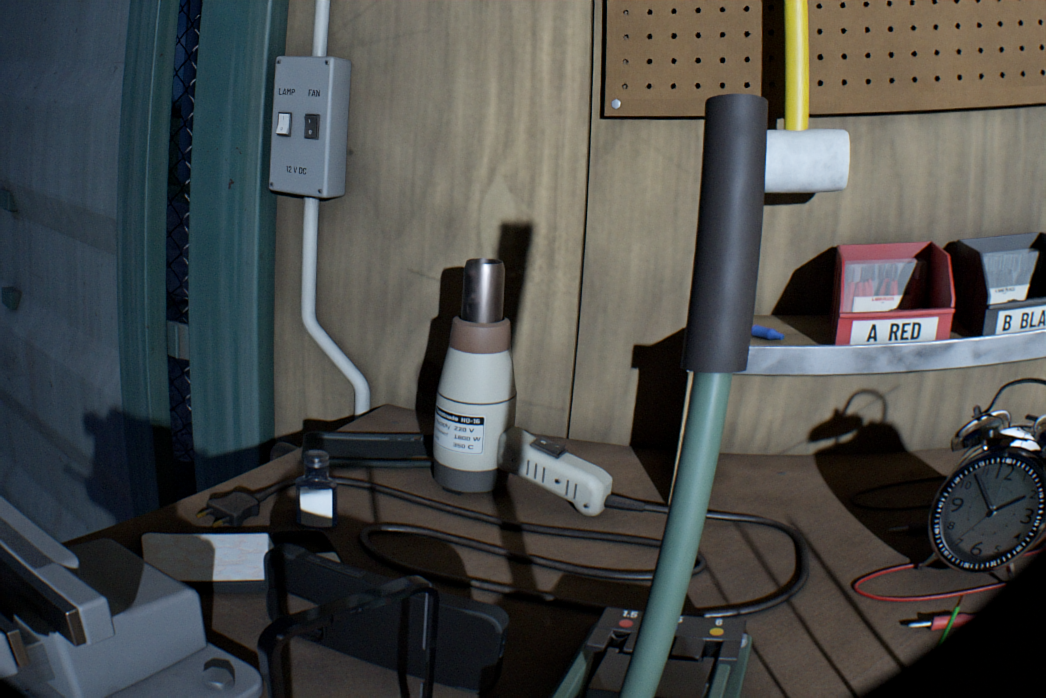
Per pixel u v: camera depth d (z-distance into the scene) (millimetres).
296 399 862
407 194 847
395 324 822
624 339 704
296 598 367
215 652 274
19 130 1271
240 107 931
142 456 948
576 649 314
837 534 407
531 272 764
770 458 589
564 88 787
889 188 613
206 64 971
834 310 533
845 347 472
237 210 907
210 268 912
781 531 436
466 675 275
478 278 613
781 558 392
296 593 325
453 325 614
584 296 733
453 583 403
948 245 570
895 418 550
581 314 730
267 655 166
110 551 300
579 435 699
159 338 993
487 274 613
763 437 611
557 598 374
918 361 439
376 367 822
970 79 575
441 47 861
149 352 972
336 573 319
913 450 529
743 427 624
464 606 291
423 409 785
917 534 366
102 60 1191
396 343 817
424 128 852
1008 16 564
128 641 230
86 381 1057
